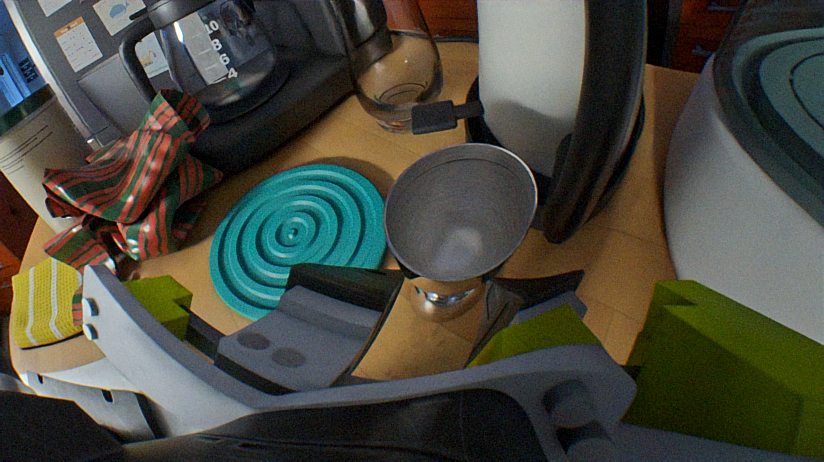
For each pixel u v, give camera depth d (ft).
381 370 0.178
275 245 0.512
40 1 3.972
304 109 0.859
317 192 0.611
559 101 0.211
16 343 0.216
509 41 0.297
